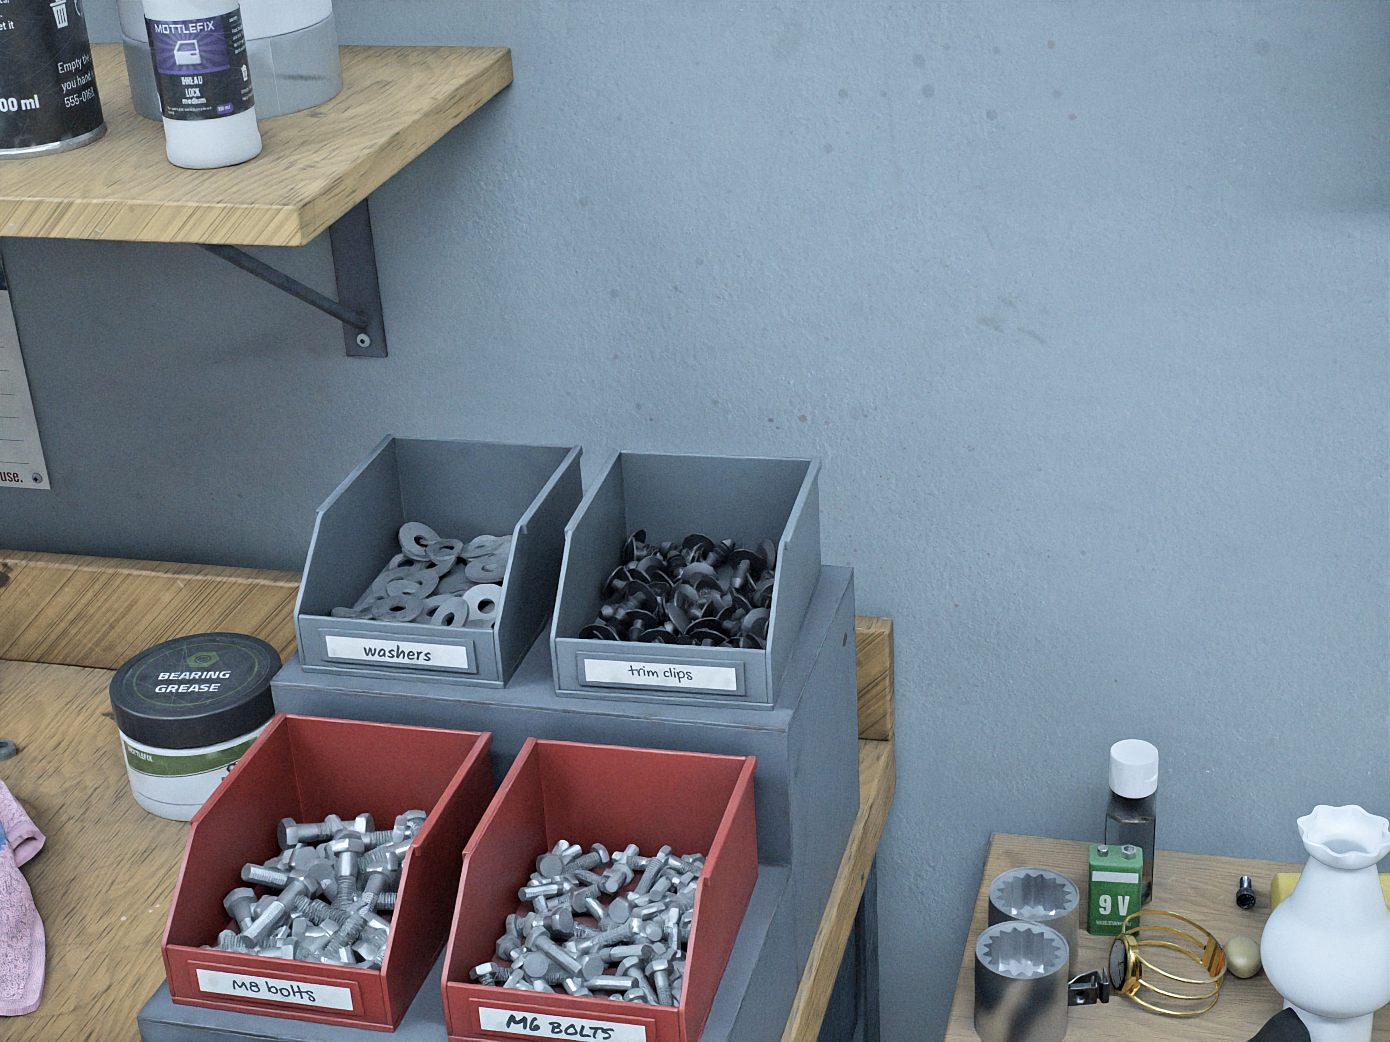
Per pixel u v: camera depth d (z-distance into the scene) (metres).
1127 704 1.121
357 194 0.878
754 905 0.897
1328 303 0.996
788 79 1.015
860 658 1.115
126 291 1.166
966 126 1.003
